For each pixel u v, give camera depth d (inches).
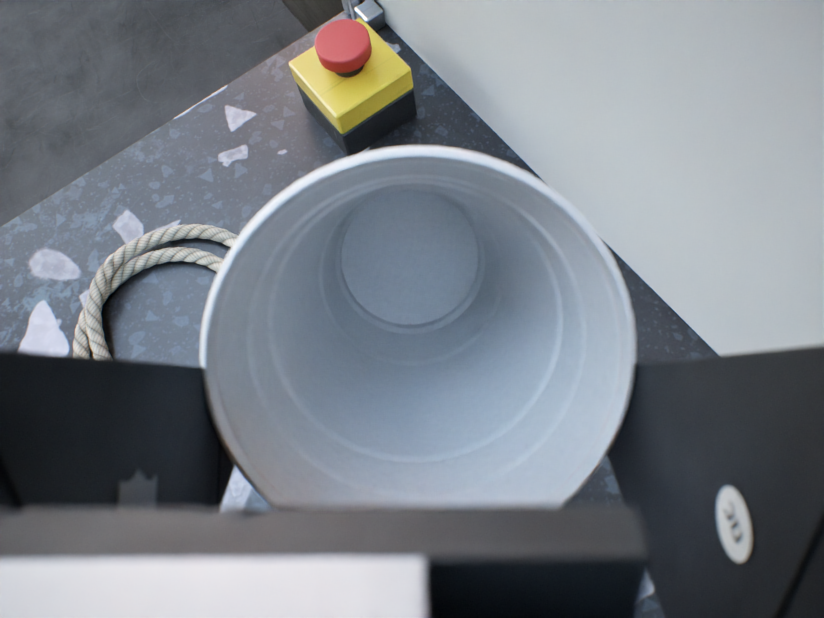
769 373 2.94
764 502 2.99
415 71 21.78
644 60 12.74
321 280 7.73
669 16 11.52
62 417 2.86
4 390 2.46
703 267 15.35
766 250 13.12
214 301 4.56
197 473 4.56
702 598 3.67
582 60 14.43
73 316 19.72
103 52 67.35
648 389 4.49
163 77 65.28
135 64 66.29
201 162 21.33
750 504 3.12
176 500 4.17
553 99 16.43
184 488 4.31
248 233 4.44
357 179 4.72
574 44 14.32
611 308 4.78
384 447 6.19
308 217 5.02
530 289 6.57
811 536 2.64
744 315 15.14
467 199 6.83
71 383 2.93
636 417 4.75
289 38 65.44
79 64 67.08
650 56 12.53
